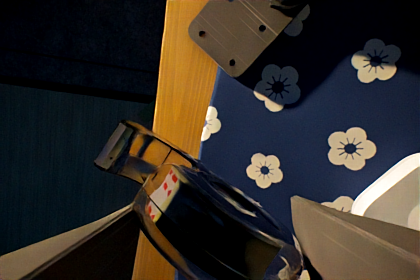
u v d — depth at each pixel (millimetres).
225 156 298
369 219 77
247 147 293
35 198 1190
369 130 274
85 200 1158
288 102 281
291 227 298
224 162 299
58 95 1116
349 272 73
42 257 63
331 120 278
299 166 288
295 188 292
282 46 275
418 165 249
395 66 264
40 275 57
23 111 1146
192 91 295
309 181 288
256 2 264
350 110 274
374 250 63
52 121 1134
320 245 89
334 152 281
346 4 263
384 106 269
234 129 293
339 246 77
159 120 304
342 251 76
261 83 283
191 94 295
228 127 293
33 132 1152
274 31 265
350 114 274
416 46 260
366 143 276
